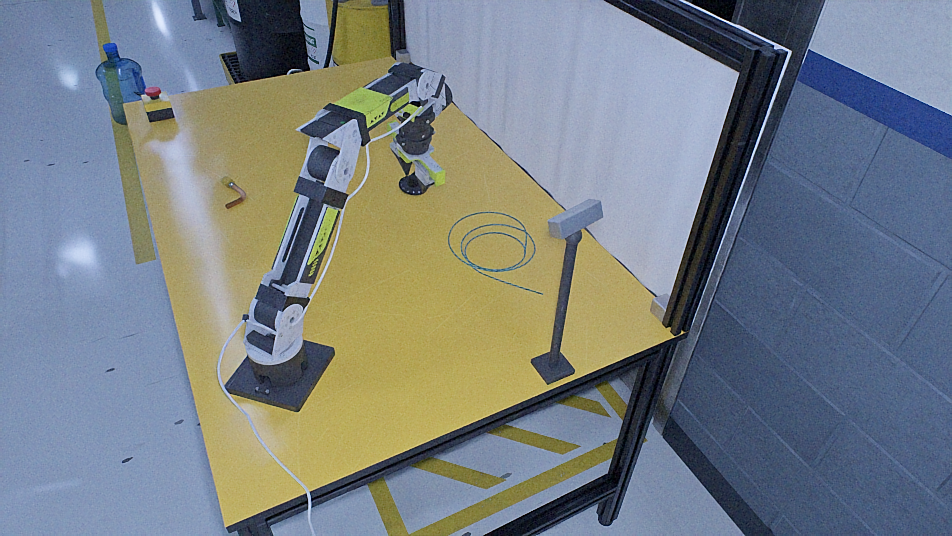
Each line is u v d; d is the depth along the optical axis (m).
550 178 1.581
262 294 1.052
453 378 1.151
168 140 1.739
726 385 1.649
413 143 1.246
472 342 1.218
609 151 1.330
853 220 1.191
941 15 0.963
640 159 1.245
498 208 1.548
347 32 2.481
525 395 1.127
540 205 1.563
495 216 1.523
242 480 0.988
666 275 1.283
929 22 0.981
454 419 1.085
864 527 1.375
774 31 1.245
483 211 1.537
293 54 3.273
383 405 1.102
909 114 1.046
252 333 1.077
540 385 1.145
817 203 1.250
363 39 2.483
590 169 1.411
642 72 1.167
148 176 1.606
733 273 1.510
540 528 1.539
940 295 1.085
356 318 1.256
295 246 1.090
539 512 1.554
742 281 1.491
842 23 1.103
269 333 1.090
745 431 1.632
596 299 1.318
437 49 1.949
